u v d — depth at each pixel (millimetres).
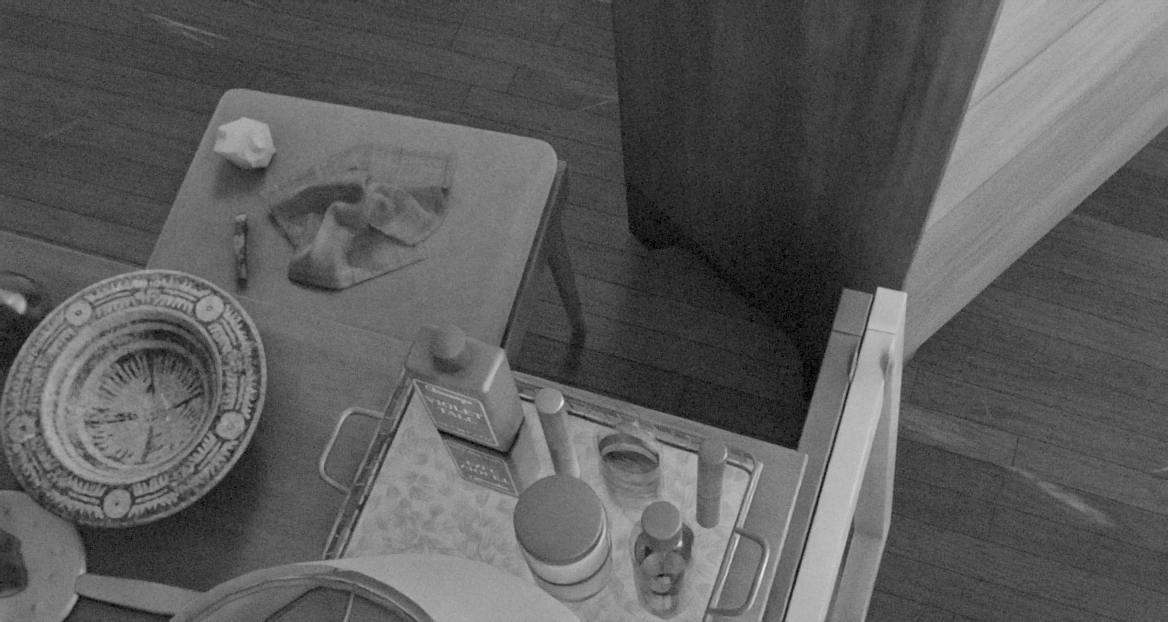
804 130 1139
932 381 1656
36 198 1733
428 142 1240
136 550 796
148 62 1813
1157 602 1563
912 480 1610
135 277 808
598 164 1758
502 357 724
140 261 1699
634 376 1651
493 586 521
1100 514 1600
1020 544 1585
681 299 1689
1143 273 1718
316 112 1251
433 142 1240
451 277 1189
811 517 965
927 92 945
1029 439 1632
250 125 1195
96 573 790
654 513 692
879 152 1063
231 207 1213
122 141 1765
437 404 762
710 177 1380
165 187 1740
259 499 808
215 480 763
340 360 842
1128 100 1322
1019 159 1167
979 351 1672
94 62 1813
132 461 792
